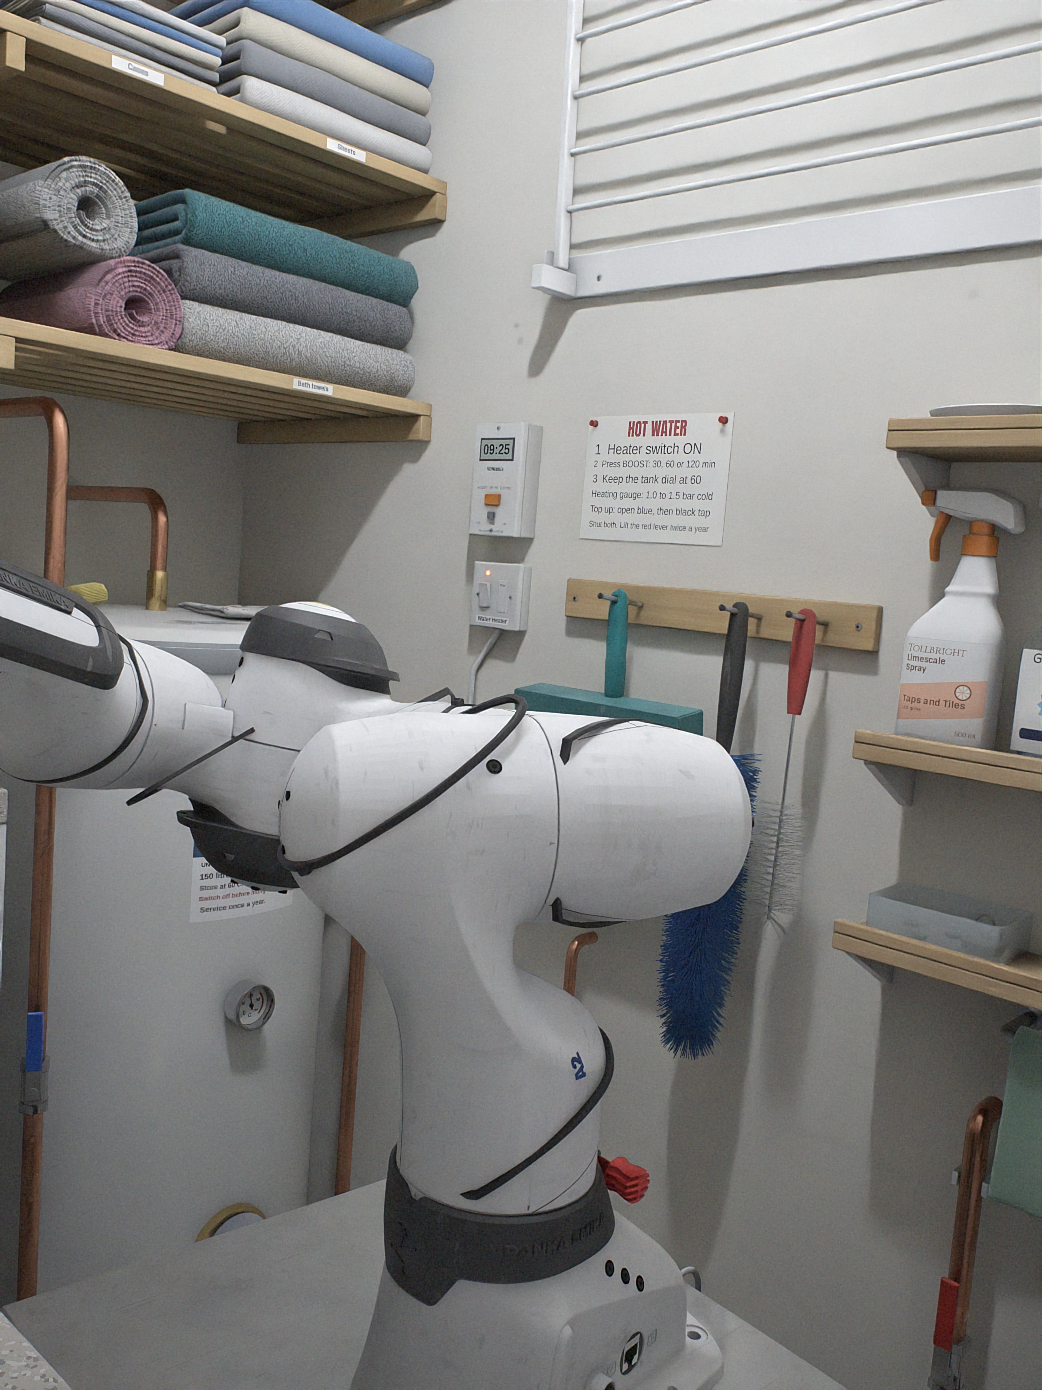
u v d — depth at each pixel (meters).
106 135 1.525
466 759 0.592
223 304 1.467
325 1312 0.748
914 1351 1.237
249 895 1.494
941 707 1.124
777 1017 1.339
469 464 1.652
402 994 0.615
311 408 1.715
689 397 1.401
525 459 1.539
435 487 1.699
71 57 1.281
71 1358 0.689
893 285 1.228
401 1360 0.634
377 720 0.611
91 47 1.286
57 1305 0.734
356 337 1.614
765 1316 1.358
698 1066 1.413
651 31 1.427
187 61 1.384
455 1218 0.613
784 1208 1.338
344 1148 1.744
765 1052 1.351
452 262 1.666
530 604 1.580
